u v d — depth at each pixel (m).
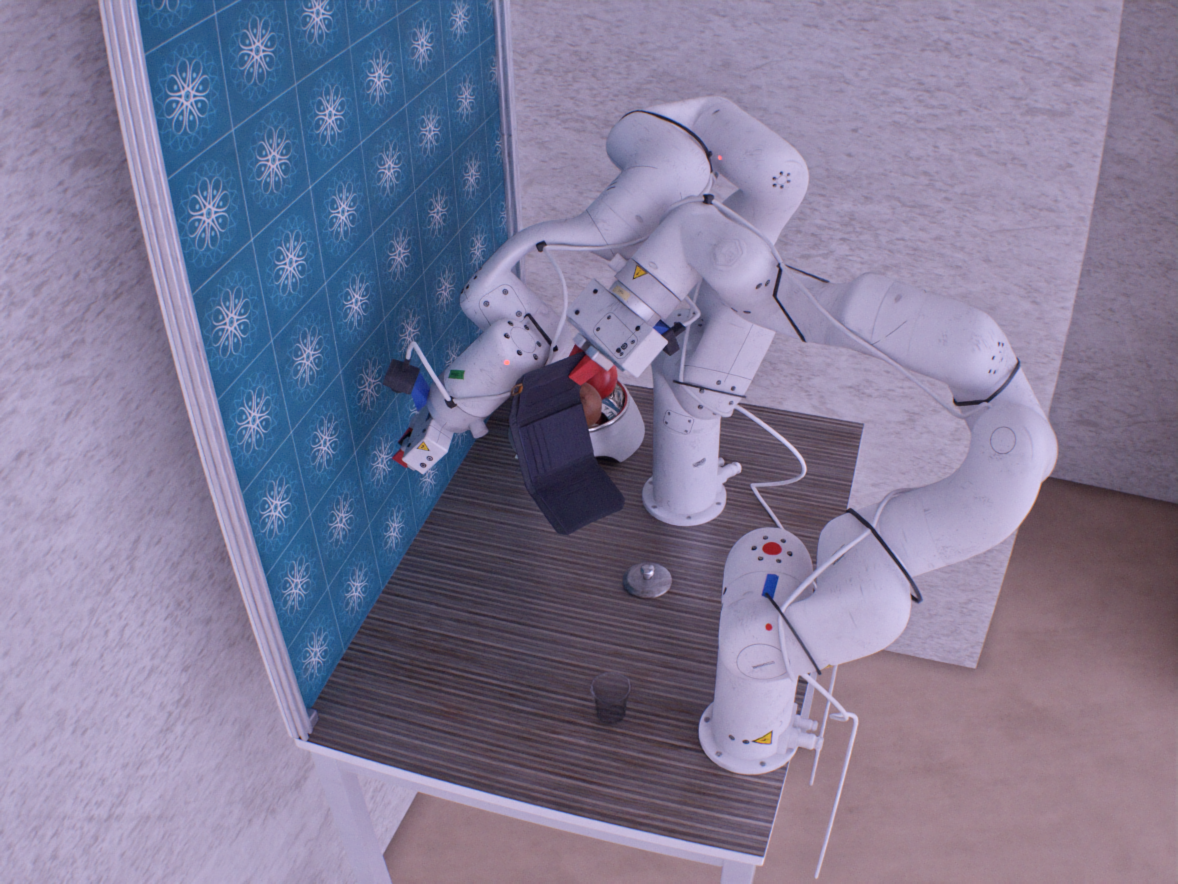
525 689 1.458
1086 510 2.905
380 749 1.385
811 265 2.047
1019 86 1.698
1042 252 1.861
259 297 1.163
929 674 2.499
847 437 1.844
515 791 1.333
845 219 1.967
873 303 1.139
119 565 1.258
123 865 1.334
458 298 1.691
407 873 2.146
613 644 1.515
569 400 1.340
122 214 1.143
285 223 1.184
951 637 2.470
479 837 2.214
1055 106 1.693
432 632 1.540
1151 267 2.542
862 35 1.747
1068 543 2.809
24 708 1.120
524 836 2.214
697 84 1.907
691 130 1.408
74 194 1.061
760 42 1.819
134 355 1.218
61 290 1.077
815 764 1.768
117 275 1.159
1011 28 1.642
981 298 1.960
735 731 1.321
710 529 1.684
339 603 1.476
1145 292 2.587
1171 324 2.607
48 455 1.107
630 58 1.919
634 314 1.272
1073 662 2.493
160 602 1.350
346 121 1.263
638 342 1.254
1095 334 2.713
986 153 1.793
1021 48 1.656
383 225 1.410
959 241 1.910
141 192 0.930
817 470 1.781
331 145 1.243
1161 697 2.382
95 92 1.050
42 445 1.095
